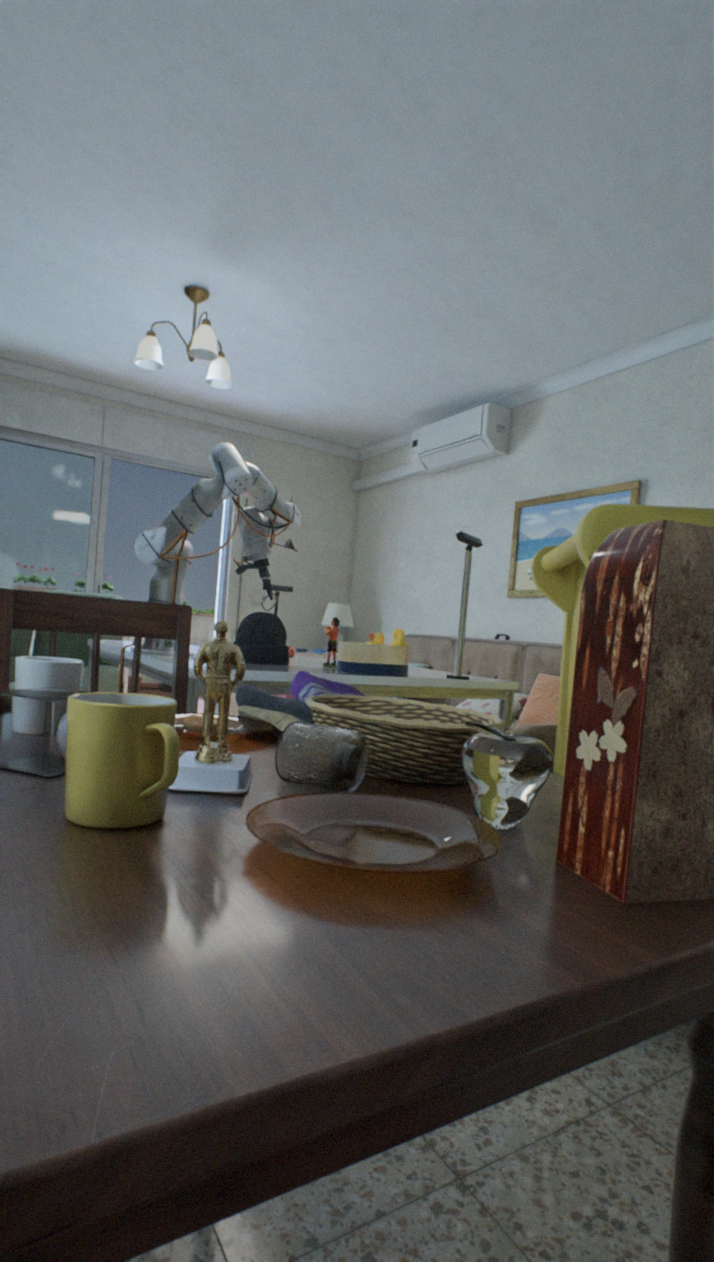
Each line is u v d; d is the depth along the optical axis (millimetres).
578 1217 1055
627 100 1851
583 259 2614
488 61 1764
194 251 2783
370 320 3272
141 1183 202
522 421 4030
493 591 4170
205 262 2862
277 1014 270
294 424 5046
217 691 642
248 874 422
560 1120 1271
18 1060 229
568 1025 305
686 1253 548
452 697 2332
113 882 390
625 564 449
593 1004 314
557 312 3042
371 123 2009
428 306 3087
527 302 2976
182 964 304
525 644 3673
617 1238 1023
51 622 1353
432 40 1716
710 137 1958
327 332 3443
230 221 2555
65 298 3296
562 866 487
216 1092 222
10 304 3411
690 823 435
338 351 3666
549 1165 1157
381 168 2198
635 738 424
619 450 3415
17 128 2154
